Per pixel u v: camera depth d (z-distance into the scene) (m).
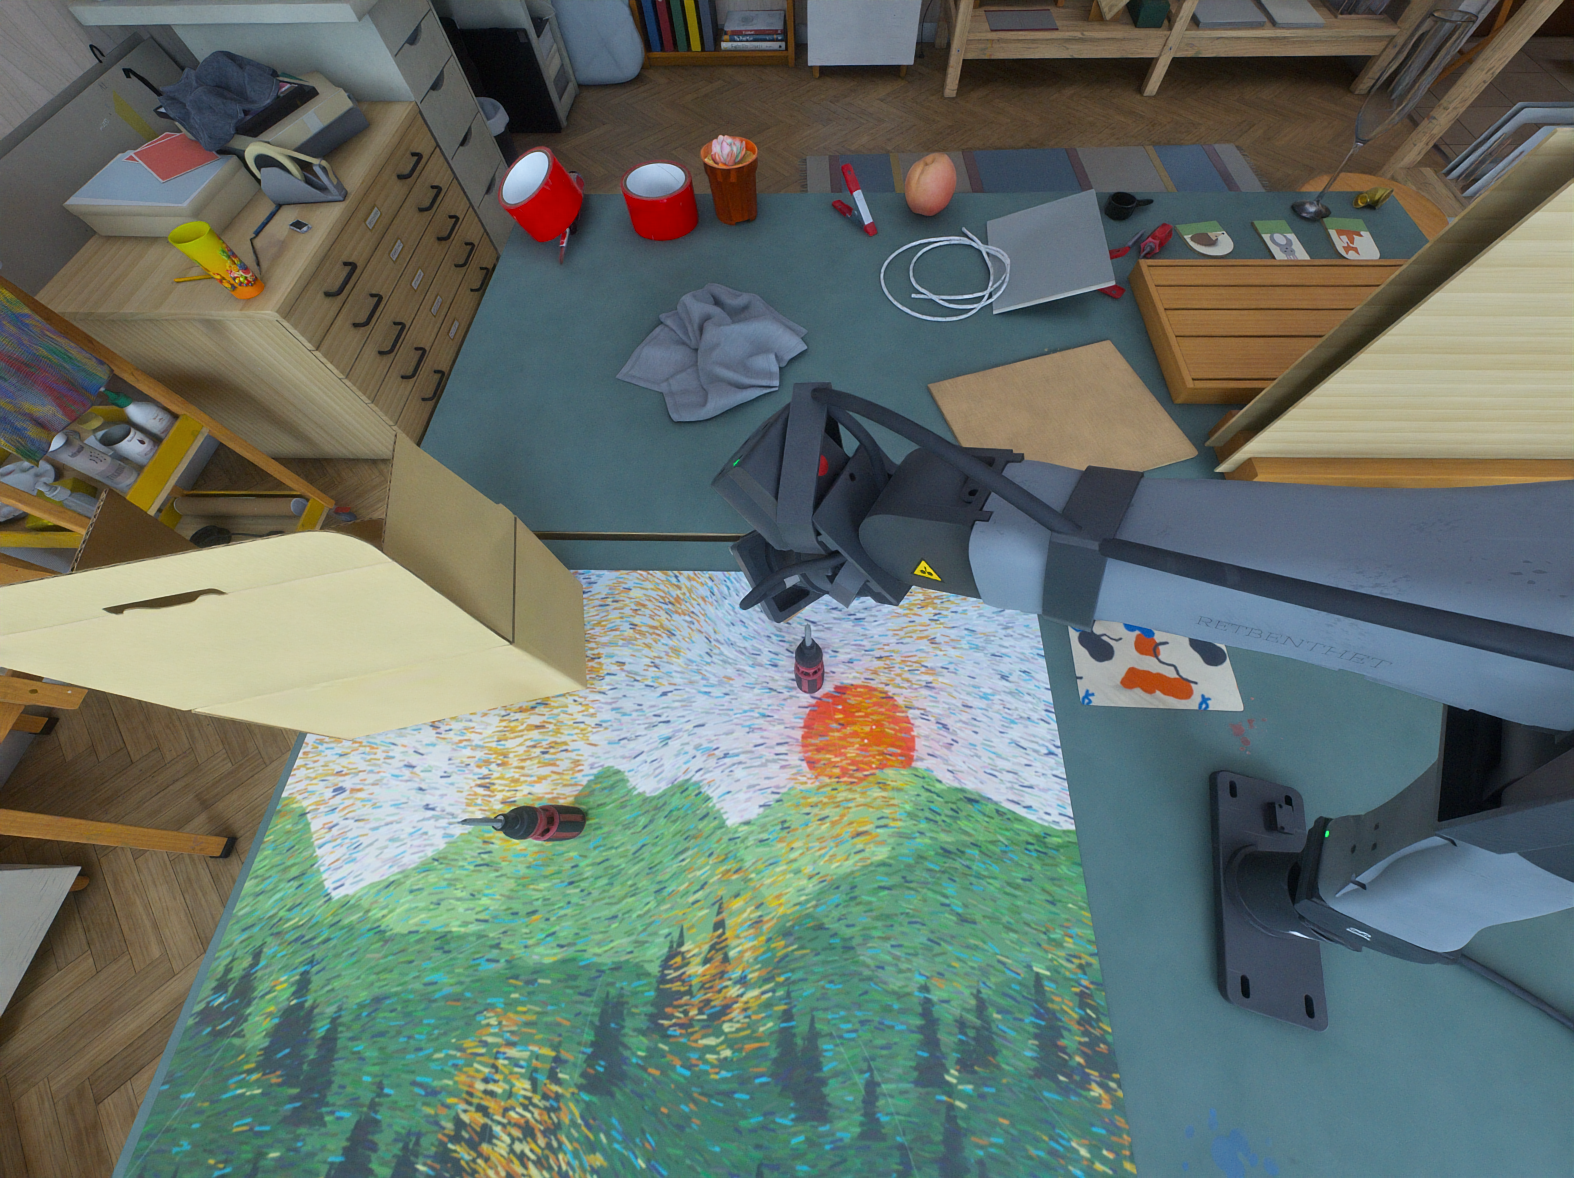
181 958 1.075
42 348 0.873
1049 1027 0.405
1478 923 0.251
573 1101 0.390
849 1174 0.371
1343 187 1.136
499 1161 0.377
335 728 0.463
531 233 0.812
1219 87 2.504
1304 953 0.414
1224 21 2.270
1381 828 0.279
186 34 1.421
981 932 0.431
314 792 0.485
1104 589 0.197
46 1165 0.945
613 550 0.592
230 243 1.255
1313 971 0.409
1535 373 0.465
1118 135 2.339
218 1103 0.392
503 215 1.975
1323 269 0.736
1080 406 0.666
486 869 0.456
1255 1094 0.387
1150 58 2.636
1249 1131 0.379
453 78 1.699
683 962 0.426
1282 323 0.691
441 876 0.454
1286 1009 0.399
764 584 0.330
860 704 0.513
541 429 0.668
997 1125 0.381
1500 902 0.226
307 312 1.225
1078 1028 0.404
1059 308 0.751
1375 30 2.265
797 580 0.361
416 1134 0.384
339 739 0.505
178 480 1.551
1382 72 2.421
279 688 0.371
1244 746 0.492
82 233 1.320
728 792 0.480
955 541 0.232
